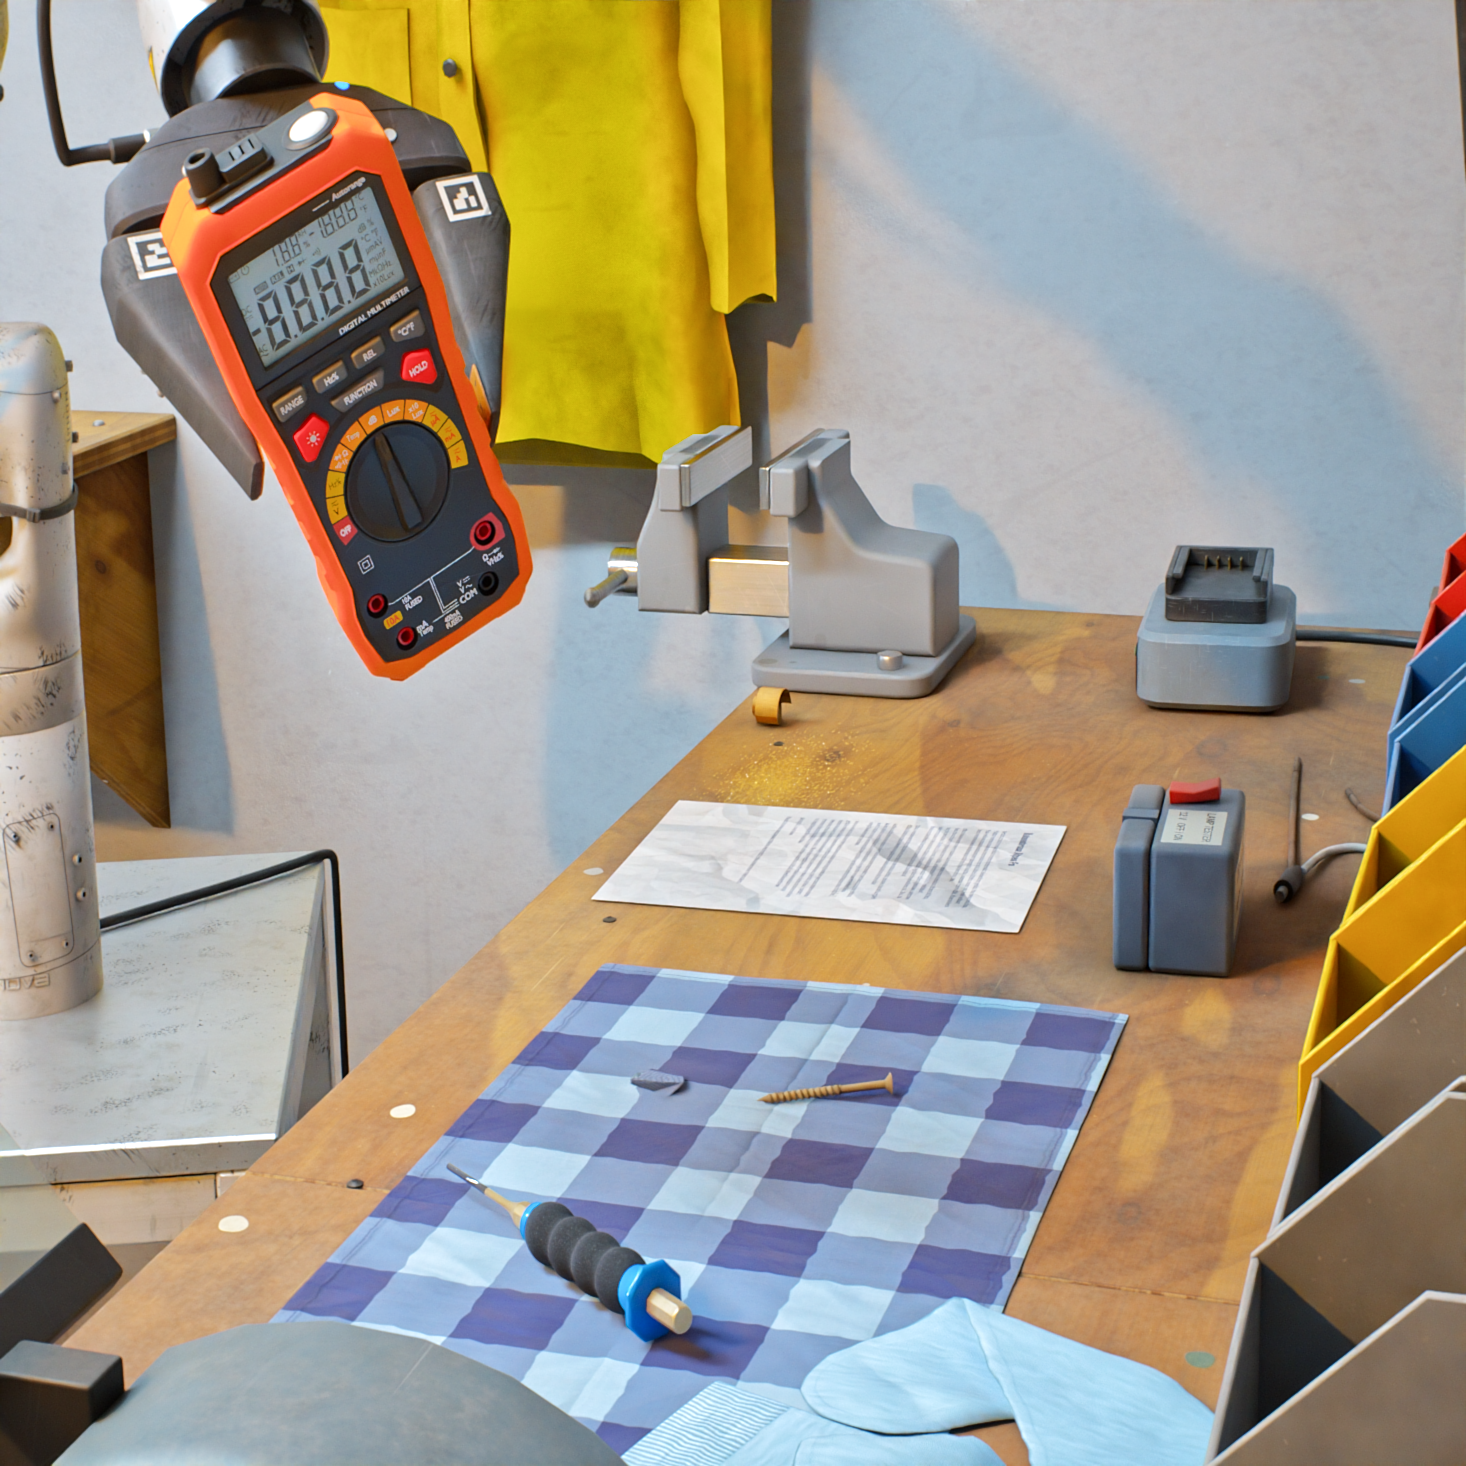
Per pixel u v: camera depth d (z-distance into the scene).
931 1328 1.020
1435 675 1.012
